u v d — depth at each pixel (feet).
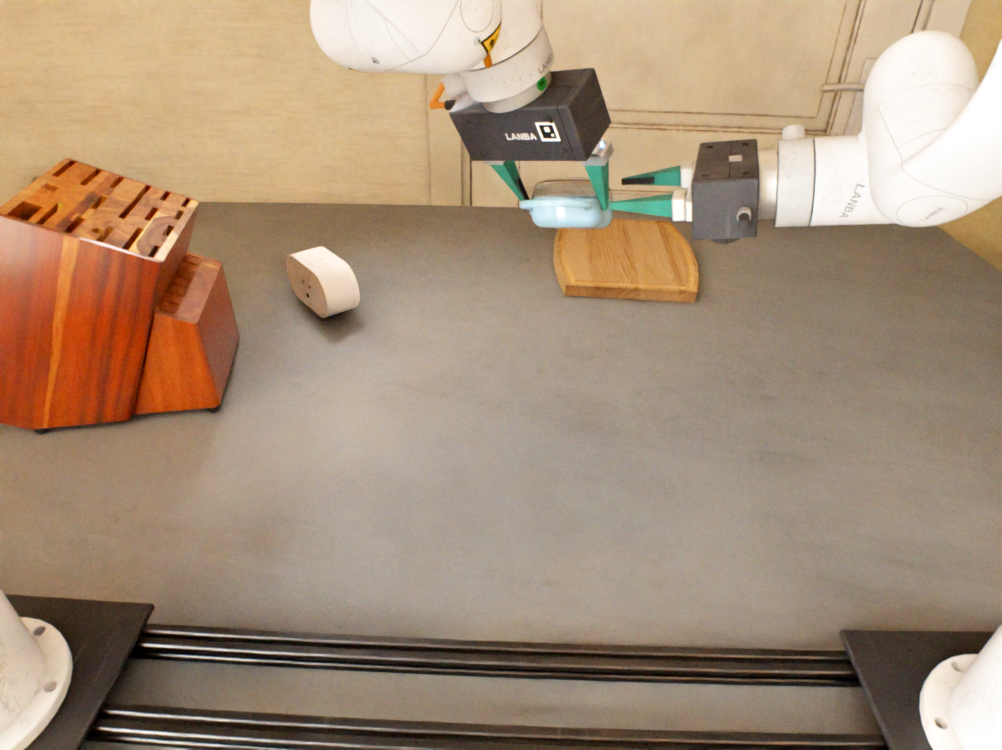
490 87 1.606
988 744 1.283
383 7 1.117
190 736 1.412
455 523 2.039
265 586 1.829
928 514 2.081
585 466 2.267
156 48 4.456
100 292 2.104
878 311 3.252
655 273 3.440
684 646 1.685
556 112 1.616
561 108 1.598
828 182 1.699
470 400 2.583
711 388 2.669
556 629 1.726
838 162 1.687
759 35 4.238
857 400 2.608
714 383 2.700
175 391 2.400
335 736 1.417
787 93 4.429
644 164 4.743
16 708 1.369
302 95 4.593
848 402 2.596
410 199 4.988
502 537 1.994
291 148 4.811
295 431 2.409
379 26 1.260
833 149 1.703
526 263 3.676
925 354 2.911
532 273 3.567
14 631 1.372
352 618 1.747
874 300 3.353
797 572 1.887
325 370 2.750
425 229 4.089
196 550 1.932
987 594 1.817
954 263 3.773
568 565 1.906
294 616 1.749
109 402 2.336
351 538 1.983
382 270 3.580
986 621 1.742
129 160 4.919
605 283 3.350
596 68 4.412
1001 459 2.309
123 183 2.432
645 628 1.730
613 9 4.203
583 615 1.763
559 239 3.831
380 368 2.767
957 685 1.422
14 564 1.871
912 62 1.453
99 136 4.823
